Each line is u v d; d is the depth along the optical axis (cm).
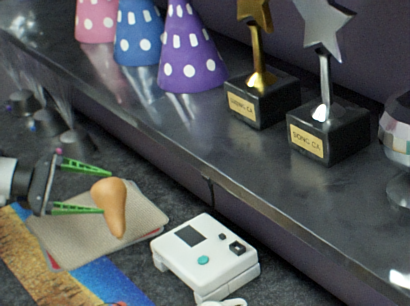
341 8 69.0
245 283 126.3
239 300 115.7
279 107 85.5
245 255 123.9
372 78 89.9
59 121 177.5
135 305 122.6
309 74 98.7
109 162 165.0
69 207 120.7
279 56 104.0
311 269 125.9
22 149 171.8
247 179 75.8
